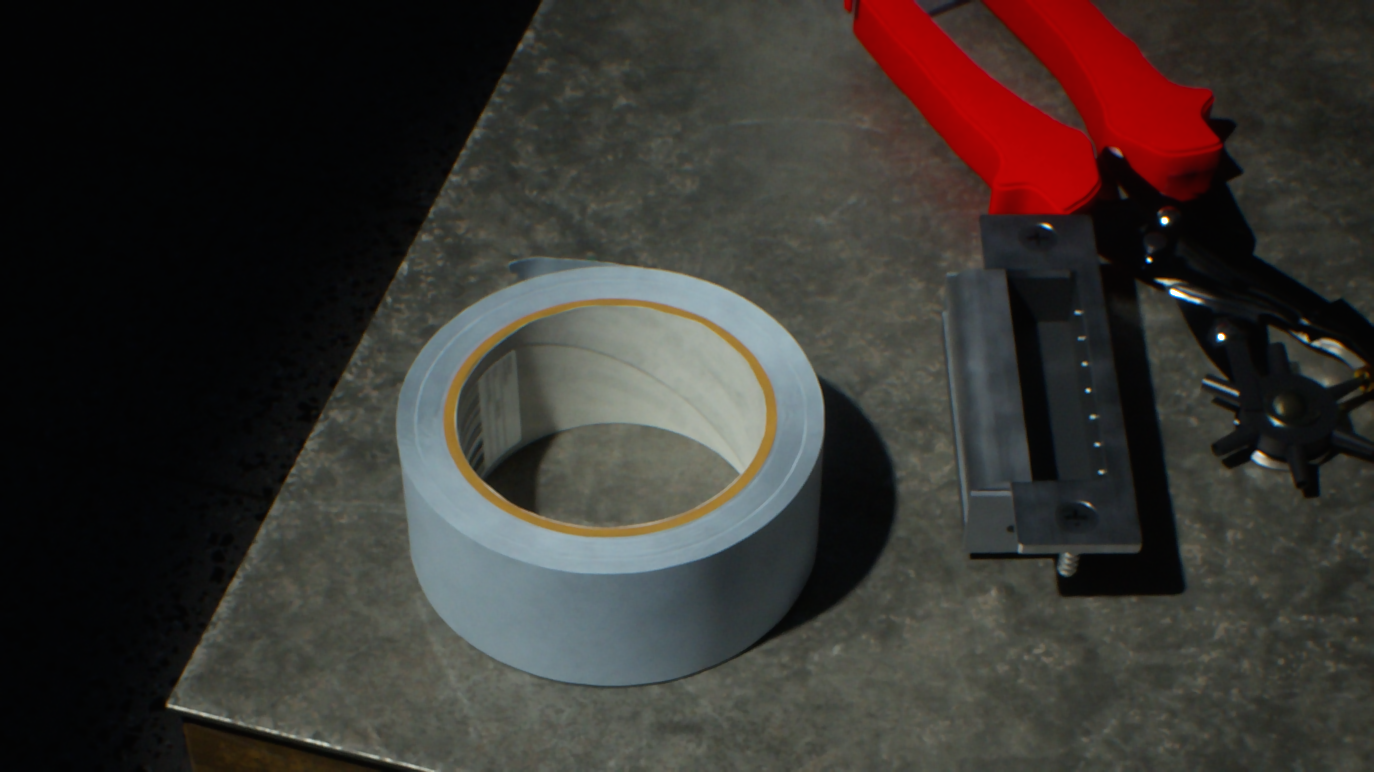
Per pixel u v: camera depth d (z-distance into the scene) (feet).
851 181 2.836
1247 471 2.597
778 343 2.492
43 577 6.183
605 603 2.364
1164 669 2.460
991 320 2.578
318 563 2.541
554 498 2.585
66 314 6.668
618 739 2.420
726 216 2.807
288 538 2.559
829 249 2.778
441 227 2.801
